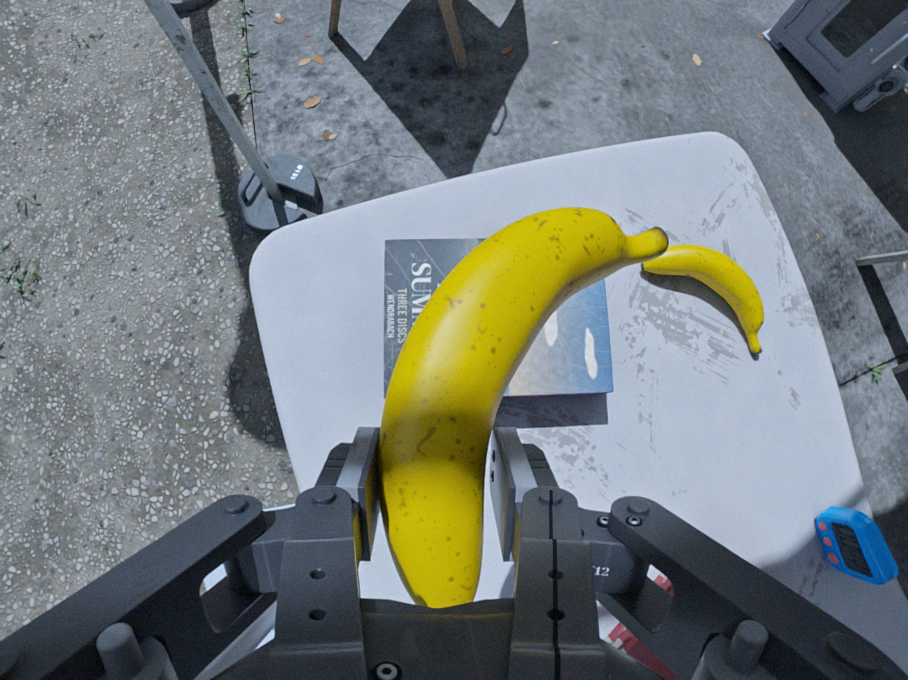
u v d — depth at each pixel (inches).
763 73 56.02
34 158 49.35
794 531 16.18
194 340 45.86
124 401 44.31
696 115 53.38
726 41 56.78
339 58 52.73
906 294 50.44
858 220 52.15
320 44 53.15
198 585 2.84
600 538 3.61
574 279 5.96
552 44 54.34
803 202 51.98
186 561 2.82
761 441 16.85
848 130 55.11
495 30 54.41
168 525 42.22
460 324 5.06
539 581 2.62
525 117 51.84
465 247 15.91
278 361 16.76
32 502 41.53
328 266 17.47
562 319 15.59
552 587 2.57
